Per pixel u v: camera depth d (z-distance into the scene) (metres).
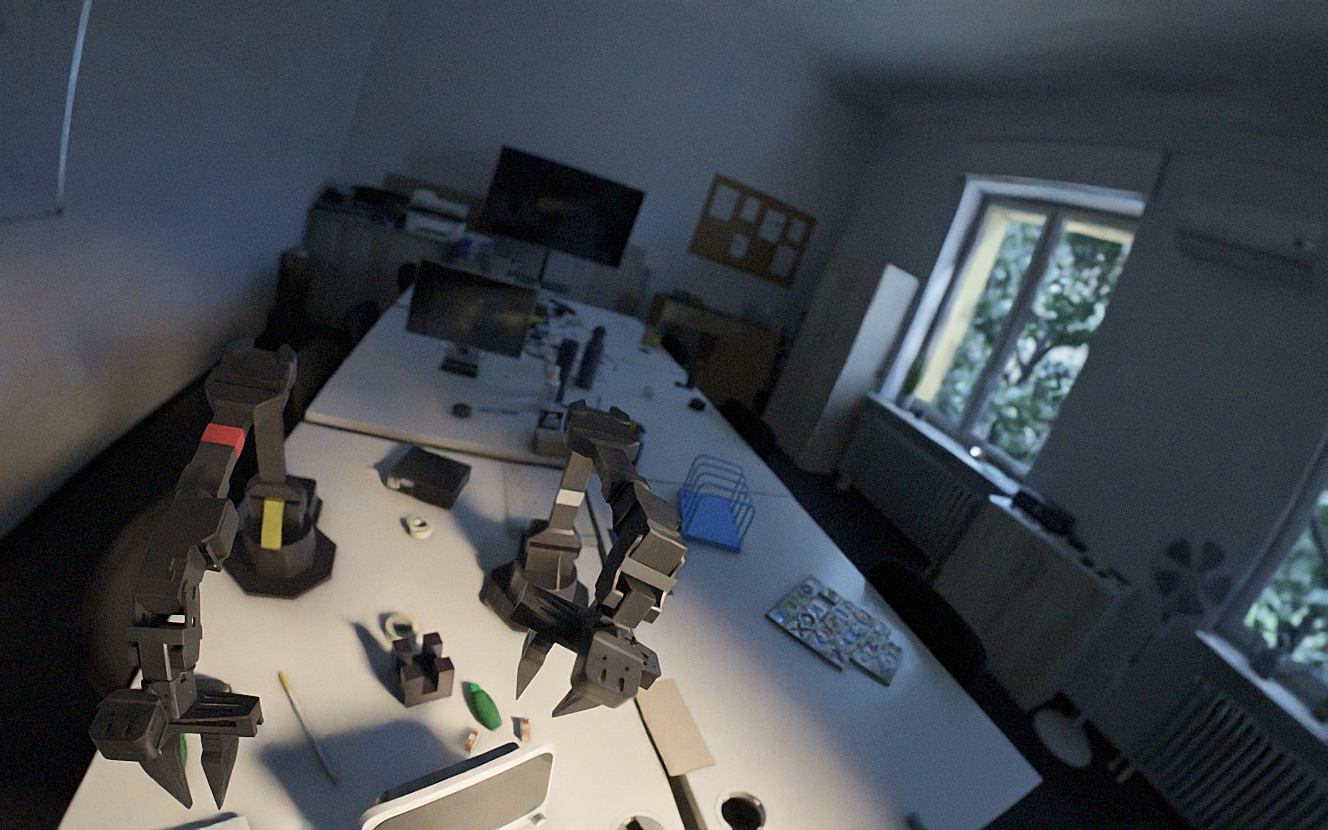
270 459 0.607
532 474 1.311
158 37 0.966
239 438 0.417
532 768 0.454
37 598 0.712
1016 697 2.012
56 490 0.967
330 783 0.429
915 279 3.749
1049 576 2.032
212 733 0.260
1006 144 3.028
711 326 4.410
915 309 3.813
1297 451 1.297
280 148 2.220
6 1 0.403
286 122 2.174
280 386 0.496
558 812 0.528
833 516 3.490
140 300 1.359
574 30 3.403
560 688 0.730
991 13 2.265
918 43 3.028
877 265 3.719
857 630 1.118
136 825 0.249
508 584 0.893
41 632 0.658
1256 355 1.532
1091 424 2.340
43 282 0.820
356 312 1.711
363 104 3.117
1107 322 2.332
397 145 3.345
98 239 1.031
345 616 0.673
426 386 1.496
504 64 3.357
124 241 1.176
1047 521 2.271
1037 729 1.810
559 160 3.821
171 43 1.043
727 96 4.002
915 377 3.782
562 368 1.717
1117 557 2.030
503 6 3.150
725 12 3.604
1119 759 1.590
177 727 0.244
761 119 4.177
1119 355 2.241
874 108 4.400
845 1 2.880
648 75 3.737
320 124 2.631
